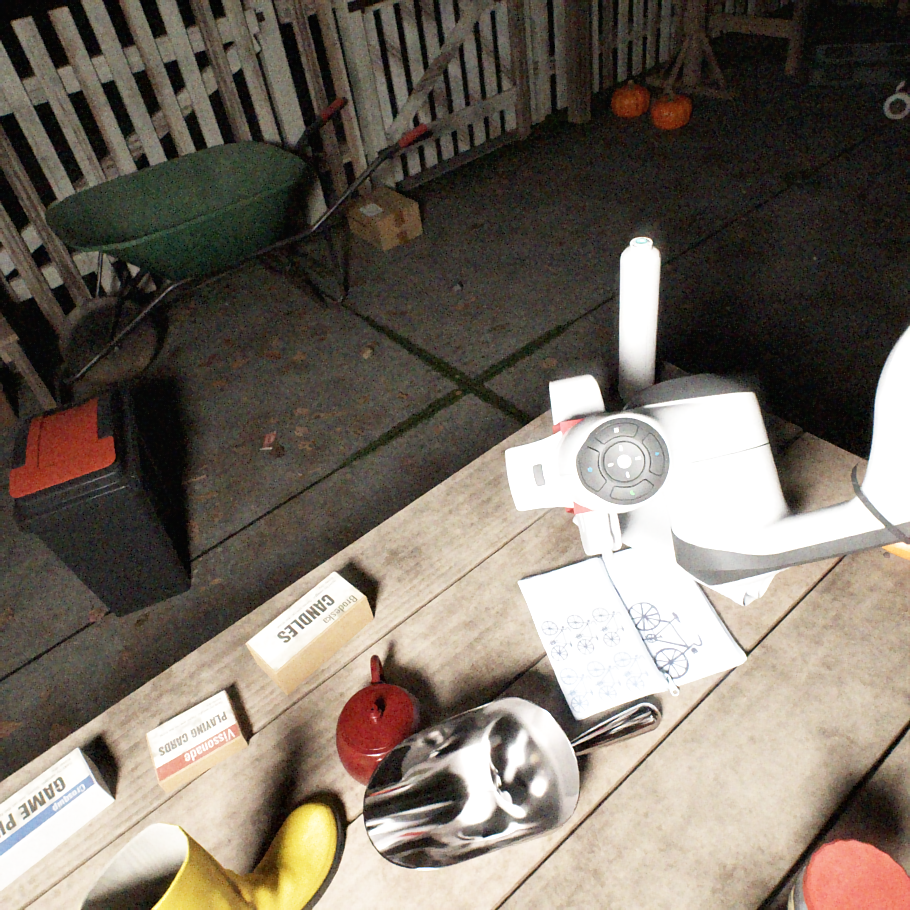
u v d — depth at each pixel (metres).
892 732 0.699
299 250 3.431
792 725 0.717
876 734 0.700
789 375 2.313
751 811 0.666
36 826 0.705
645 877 0.639
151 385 2.770
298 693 0.817
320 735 0.777
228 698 0.801
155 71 2.796
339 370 2.672
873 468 0.478
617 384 1.134
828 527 0.523
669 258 2.926
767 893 0.618
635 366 1.022
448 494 1.011
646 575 0.856
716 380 0.616
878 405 0.462
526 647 0.820
